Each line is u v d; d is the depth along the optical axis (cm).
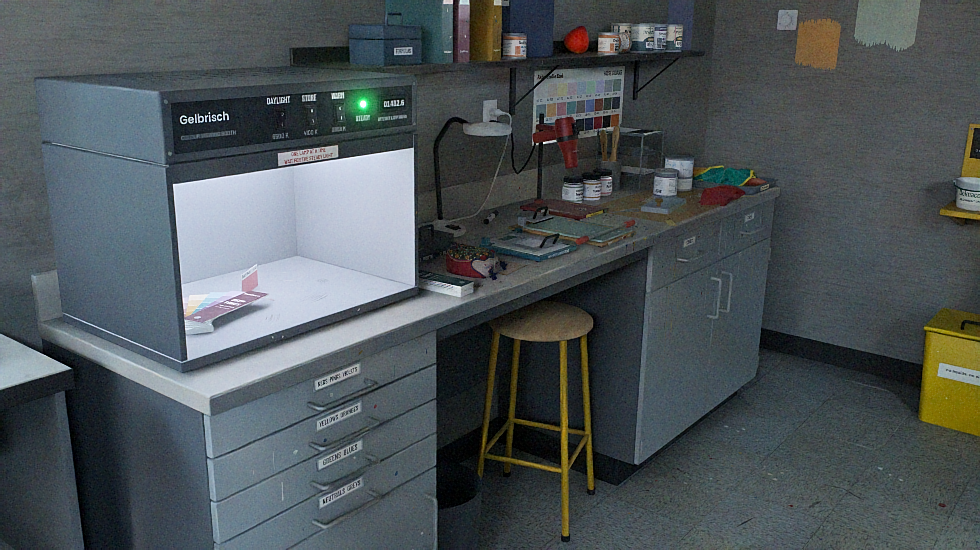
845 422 353.2
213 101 153.2
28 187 180.3
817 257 405.3
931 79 361.2
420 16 237.6
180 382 156.8
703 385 327.0
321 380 172.8
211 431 154.5
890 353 394.2
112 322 170.5
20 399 150.9
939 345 343.0
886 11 366.2
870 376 399.1
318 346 174.6
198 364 161.0
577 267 238.4
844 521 283.6
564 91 325.0
